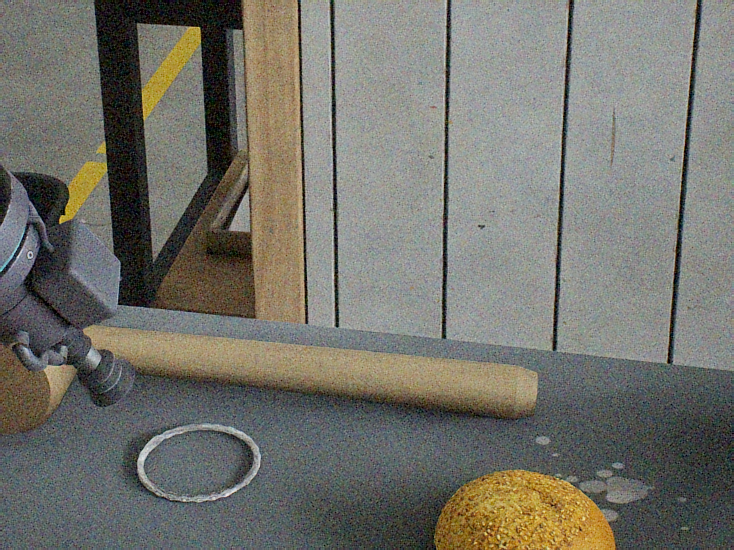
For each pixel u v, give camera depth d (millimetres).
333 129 1885
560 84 1784
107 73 2112
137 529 809
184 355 879
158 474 845
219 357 877
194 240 2396
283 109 1869
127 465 853
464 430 869
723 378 903
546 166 1828
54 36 3762
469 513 760
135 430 879
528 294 1900
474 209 1871
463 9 1774
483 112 1819
